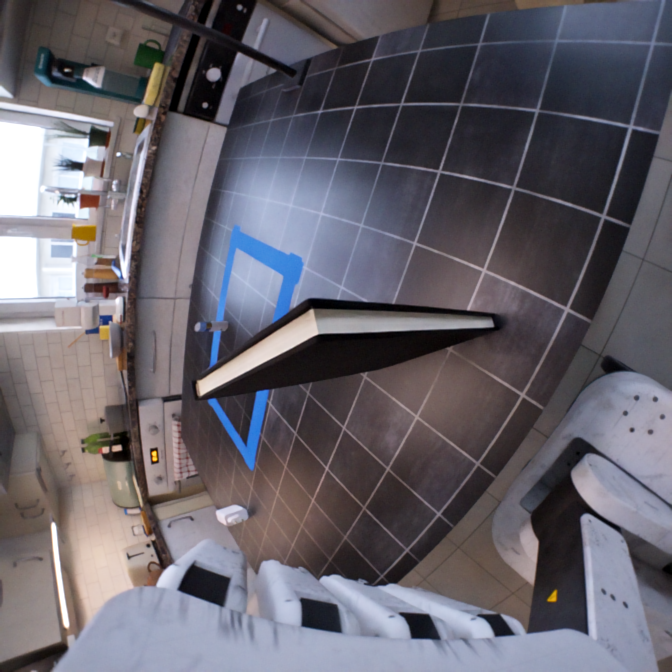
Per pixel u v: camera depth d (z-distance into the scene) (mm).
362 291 368
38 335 1069
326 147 399
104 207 1016
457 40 232
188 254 935
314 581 61
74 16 572
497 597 854
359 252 367
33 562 805
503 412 250
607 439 403
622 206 161
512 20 185
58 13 534
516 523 523
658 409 338
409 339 154
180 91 662
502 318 248
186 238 903
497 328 246
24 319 1082
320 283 423
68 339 1190
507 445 246
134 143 1005
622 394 387
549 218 207
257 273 549
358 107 348
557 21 157
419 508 318
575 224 192
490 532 906
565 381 745
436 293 296
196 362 839
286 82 450
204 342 777
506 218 236
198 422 874
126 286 841
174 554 1089
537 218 215
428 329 163
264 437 565
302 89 435
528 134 206
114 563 1203
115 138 933
